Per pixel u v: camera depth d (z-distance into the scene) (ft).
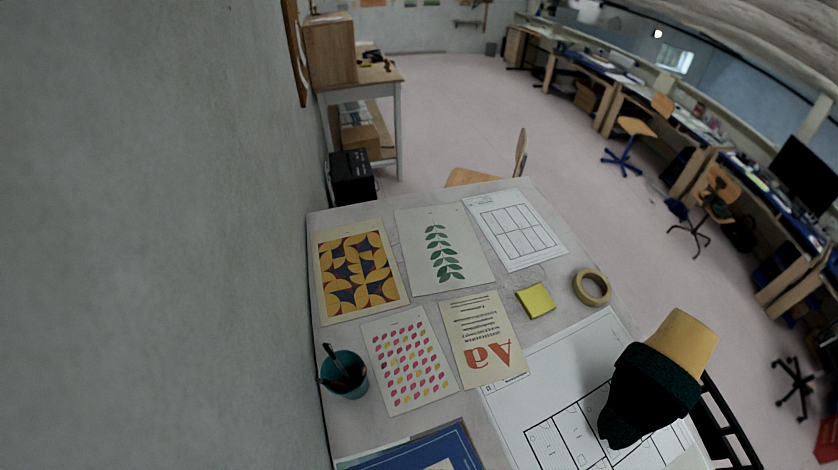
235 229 1.097
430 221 2.726
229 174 1.103
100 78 0.354
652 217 7.674
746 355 4.606
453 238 2.597
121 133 0.444
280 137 2.213
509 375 1.821
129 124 0.471
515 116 11.395
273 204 1.755
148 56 0.517
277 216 1.808
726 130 7.048
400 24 15.831
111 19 0.344
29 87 0.184
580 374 1.813
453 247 2.530
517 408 1.681
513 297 2.227
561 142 10.184
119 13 0.365
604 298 2.127
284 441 1.006
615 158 9.606
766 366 4.322
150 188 0.558
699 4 4.700
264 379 1.034
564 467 1.415
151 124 0.562
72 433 0.208
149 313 0.491
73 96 0.288
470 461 1.332
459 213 2.808
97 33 0.314
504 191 3.056
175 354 0.548
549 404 1.688
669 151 9.746
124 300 0.419
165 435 0.415
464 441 1.404
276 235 1.710
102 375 0.312
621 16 19.969
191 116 0.787
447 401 1.717
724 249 6.928
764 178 5.539
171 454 0.407
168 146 0.648
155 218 0.571
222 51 1.047
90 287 0.333
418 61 16.391
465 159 8.992
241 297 1.030
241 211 1.194
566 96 13.813
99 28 0.316
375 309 2.125
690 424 1.475
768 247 6.258
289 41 2.945
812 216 4.325
